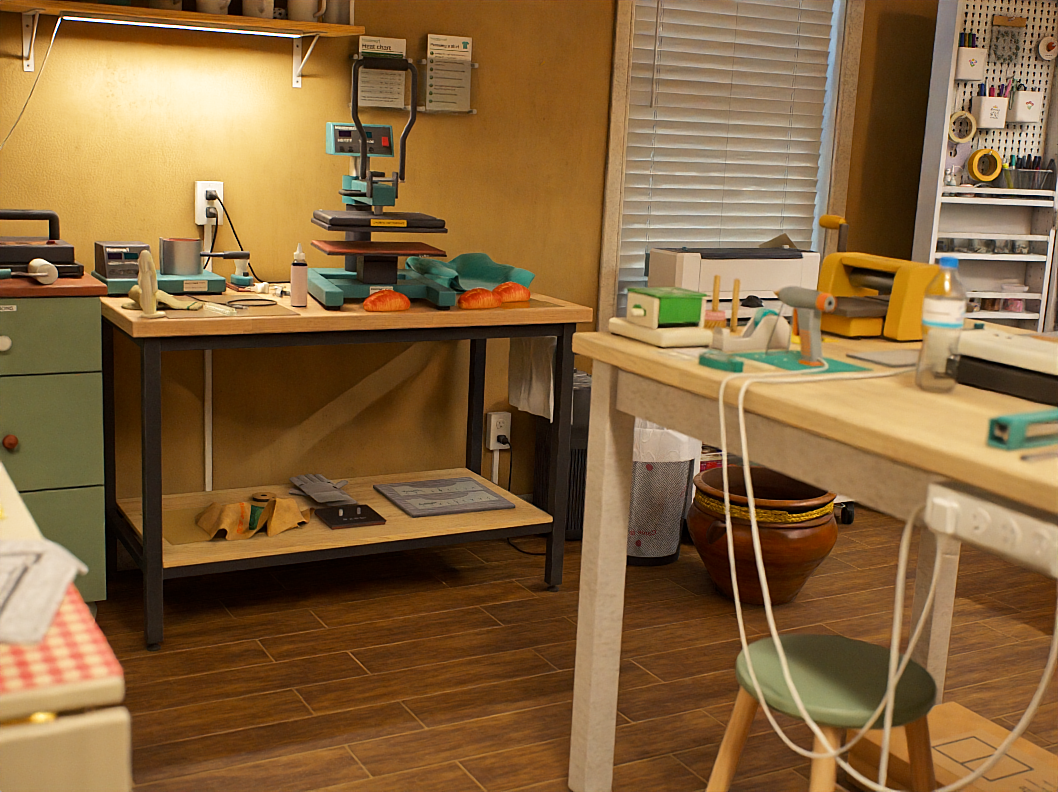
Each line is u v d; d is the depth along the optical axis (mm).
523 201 4034
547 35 3960
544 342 3727
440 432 4055
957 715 2702
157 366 2979
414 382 3978
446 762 2643
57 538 3087
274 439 3796
